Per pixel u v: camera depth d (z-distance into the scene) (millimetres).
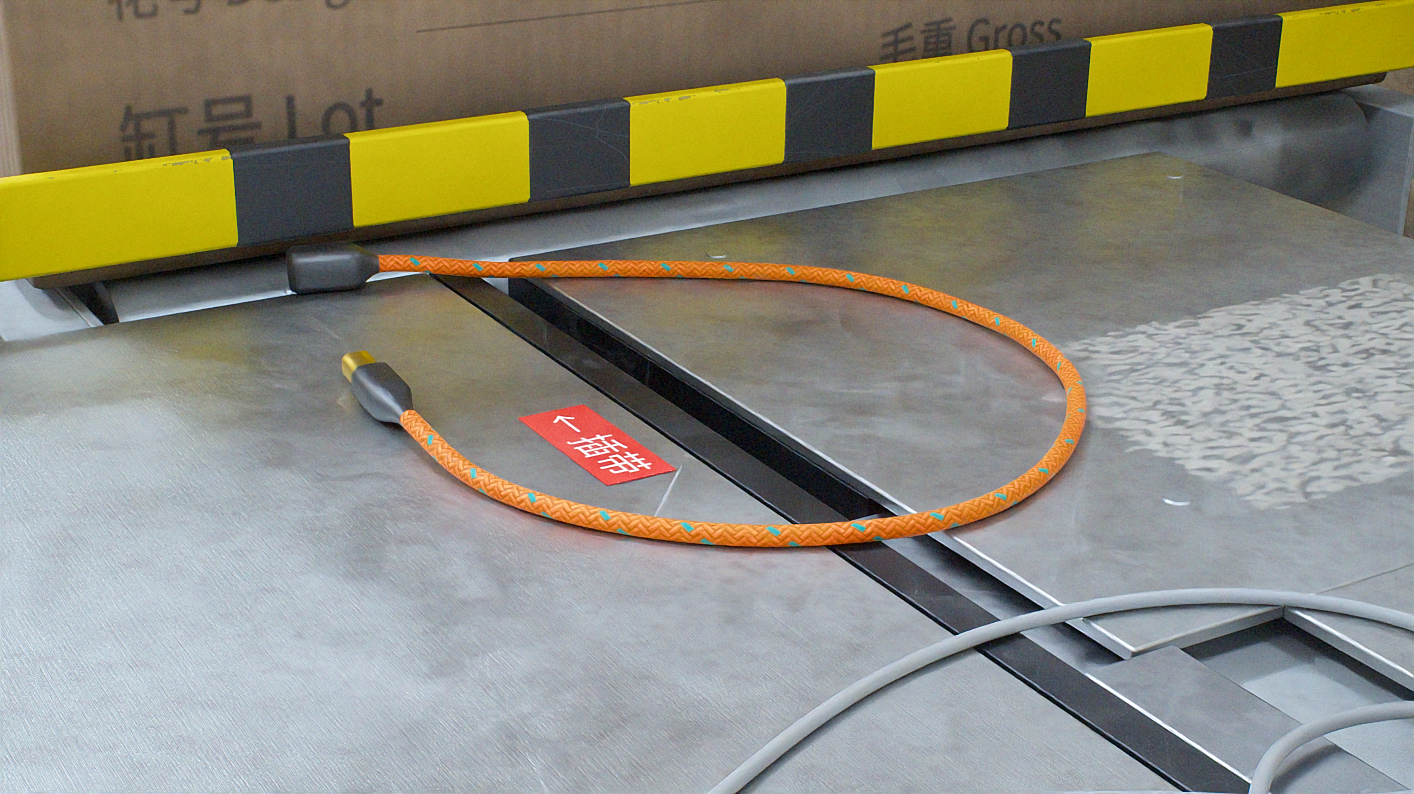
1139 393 595
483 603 473
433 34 697
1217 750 420
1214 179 797
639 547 500
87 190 627
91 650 450
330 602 472
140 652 450
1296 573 493
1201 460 552
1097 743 422
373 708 430
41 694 433
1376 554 502
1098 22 843
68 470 536
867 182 802
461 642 456
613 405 581
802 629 464
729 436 592
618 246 711
